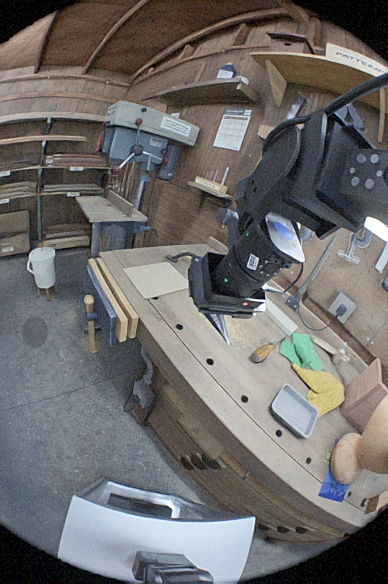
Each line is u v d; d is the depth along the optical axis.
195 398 0.349
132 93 1.423
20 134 1.082
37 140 1.094
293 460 0.227
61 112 1.160
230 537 0.113
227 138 0.818
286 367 0.452
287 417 0.319
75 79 0.988
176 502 0.449
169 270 0.681
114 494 0.420
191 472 0.609
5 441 0.431
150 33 0.531
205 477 0.521
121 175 1.812
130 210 0.878
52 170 1.692
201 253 0.899
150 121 0.712
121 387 1.075
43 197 1.826
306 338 0.561
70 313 1.406
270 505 0.260
